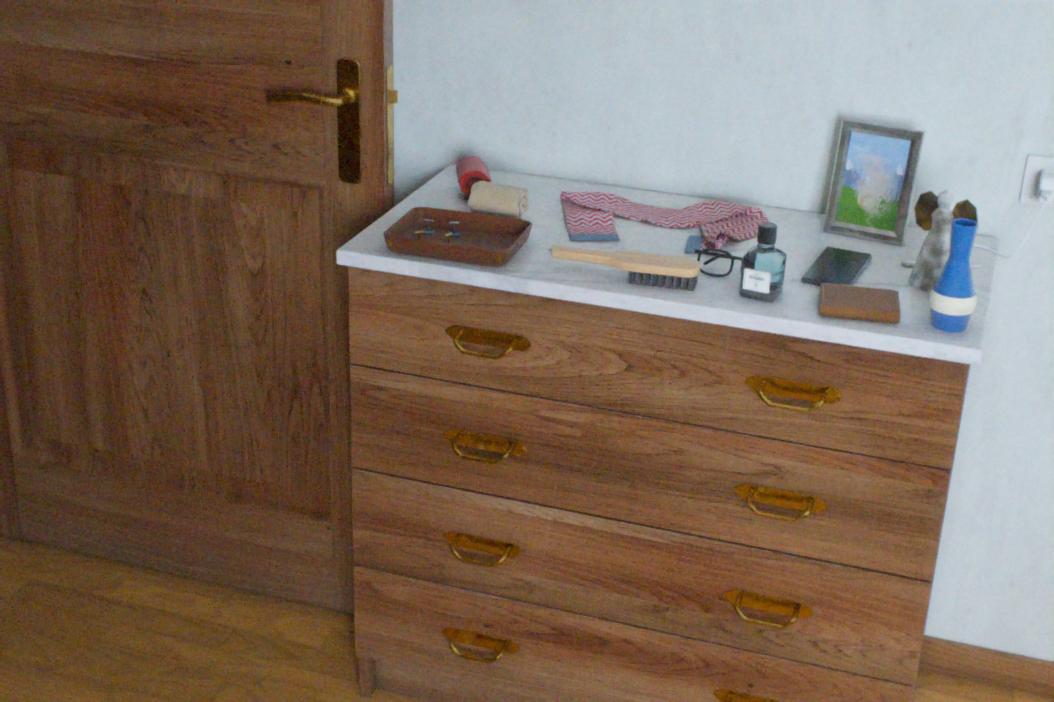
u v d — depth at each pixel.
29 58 2.609
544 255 2.277
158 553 2.960
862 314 2.076
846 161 2.384
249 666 2.714
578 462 2.292
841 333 2.061
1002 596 2.676
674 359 2.173
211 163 2.573
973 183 2.411
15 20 2.589
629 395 2.220
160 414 2.828
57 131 2.650
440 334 2.283
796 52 2.421
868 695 2.287
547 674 2.469
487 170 2.520
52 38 2.579
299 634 2.809
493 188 2.394
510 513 2.369
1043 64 2.307
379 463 2.413
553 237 2.351
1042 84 2.319
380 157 2.465
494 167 2.670
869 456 2.136
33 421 2.937
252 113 2.510
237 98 2.508
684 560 2.299
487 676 2.511
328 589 2.857
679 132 2.536
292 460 2.770
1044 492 2.575
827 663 2.289
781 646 2.303
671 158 2.558
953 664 2.749
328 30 2.406
